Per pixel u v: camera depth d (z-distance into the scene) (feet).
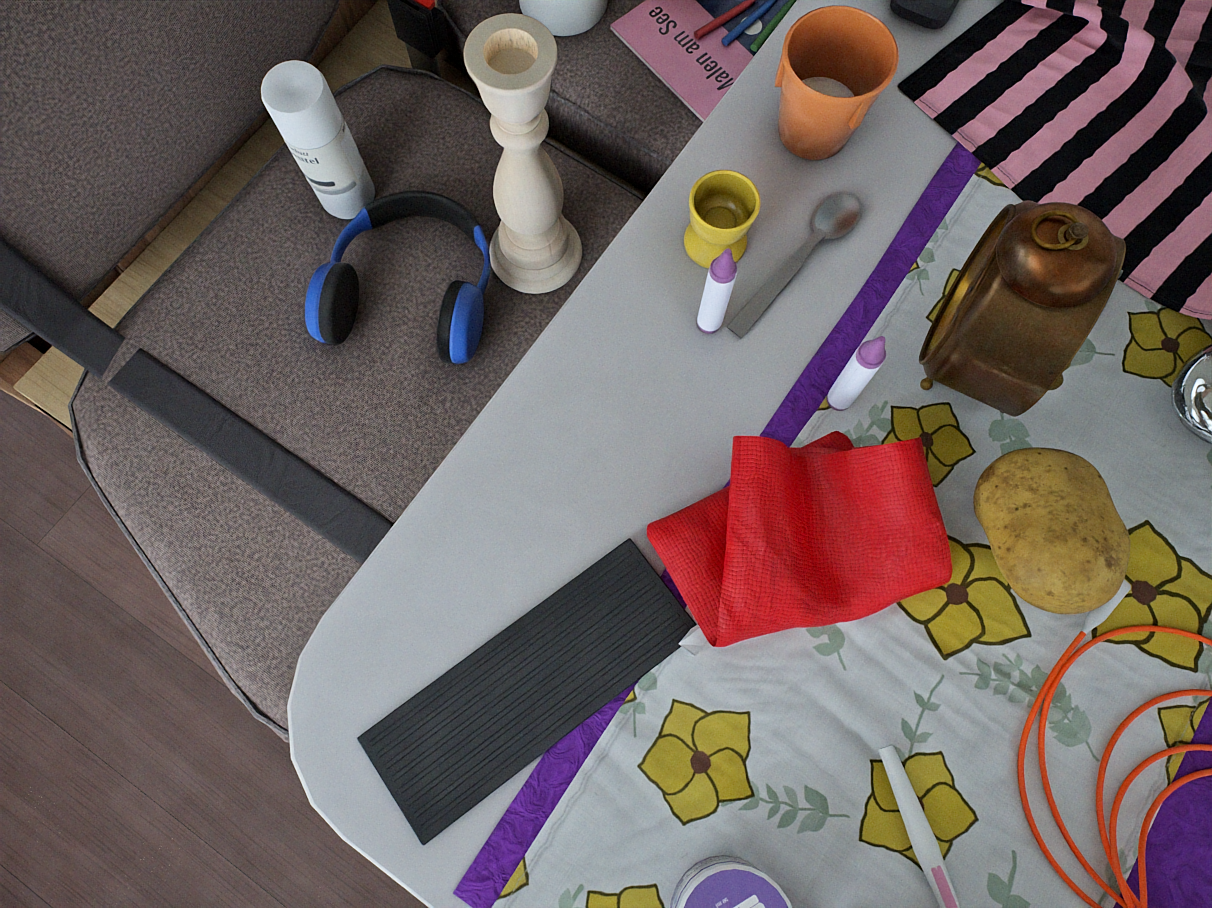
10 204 2.576
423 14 3.262
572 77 3.383
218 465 2.937
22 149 2.514
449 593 1.866
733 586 1.760
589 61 3.401
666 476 1.940
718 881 1.561
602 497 1.926
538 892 1.696
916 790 1.750
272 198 3.226
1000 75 2.229
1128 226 2.105
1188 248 2.088
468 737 1.767
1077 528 1.679
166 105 2.840
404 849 1.725
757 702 1.796
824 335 2.038
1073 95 2.208
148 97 2.767
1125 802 1.746
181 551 2.855
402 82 3.376
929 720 1.788
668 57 3.382
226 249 3.166
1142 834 1.706
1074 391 1.990
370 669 1.821
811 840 1.723
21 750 4.090
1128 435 1.961
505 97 2.257
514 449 1.957
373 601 1.861
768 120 2.203
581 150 3.570
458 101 3.354
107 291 3.498
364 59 3.816
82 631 4.242
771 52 2.261
